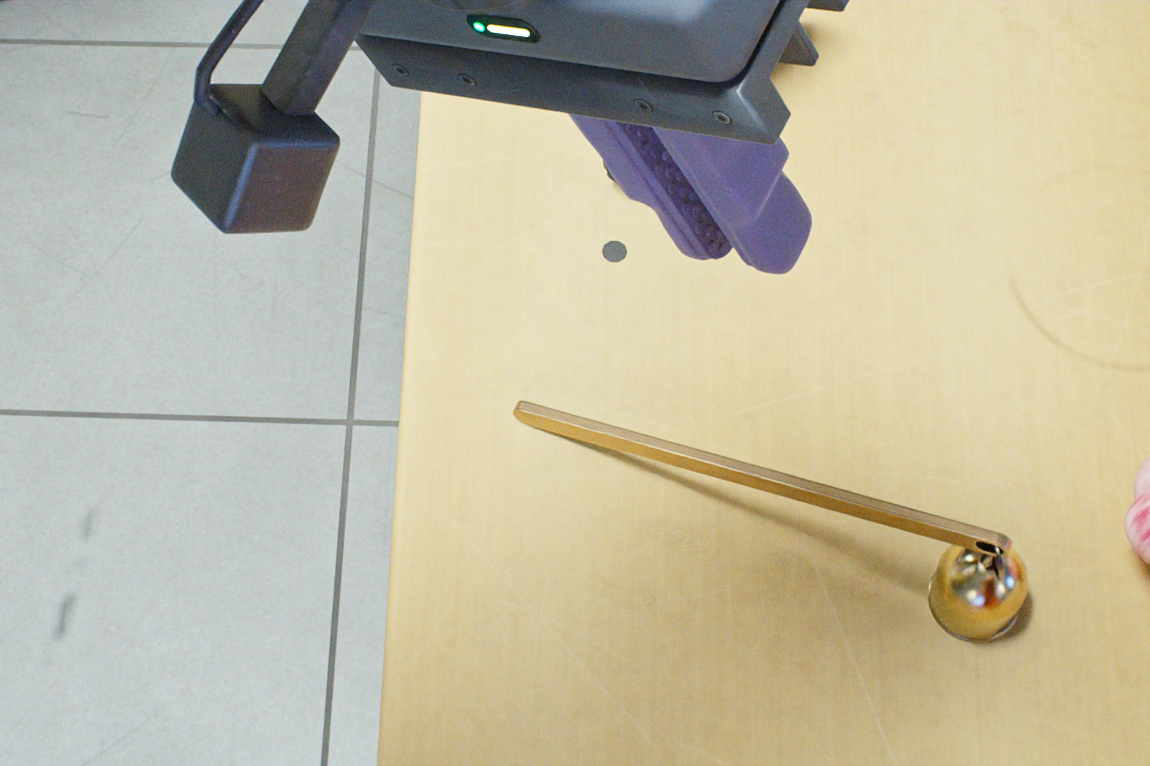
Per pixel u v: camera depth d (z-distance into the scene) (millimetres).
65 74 1891
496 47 529
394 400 1758
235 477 1728
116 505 1717
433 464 782
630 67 508
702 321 807
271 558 1699
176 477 1728
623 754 736
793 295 812
